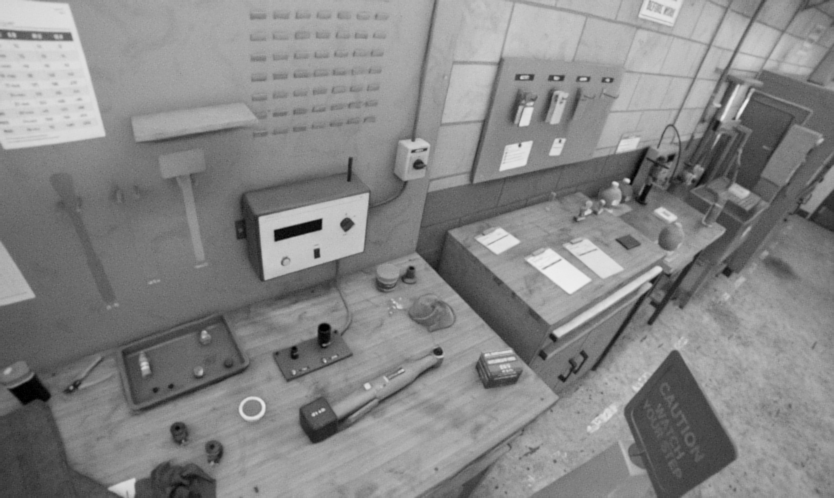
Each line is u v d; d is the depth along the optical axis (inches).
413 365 43.74
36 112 25.37
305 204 39.91
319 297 51.99
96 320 37.32
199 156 34.88
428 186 56.29
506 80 51.43
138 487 30.32
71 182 29.26
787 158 107.48
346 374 43.86
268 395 40.16
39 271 31.38
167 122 29.36
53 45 23.92
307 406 36.91
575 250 65.87
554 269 60.93
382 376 41.84
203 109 32.07
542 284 57.94
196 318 45.10
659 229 83.18
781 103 110.37
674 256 75.34
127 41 26.30
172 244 38.16
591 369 95.35
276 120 37.38
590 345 75.28
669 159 93.64
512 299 56.67
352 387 42.72
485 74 49.96
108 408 35.22
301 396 40.81
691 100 92.42
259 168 39.30
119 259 35.49
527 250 63.85
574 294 57.33
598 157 79.94
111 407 35.37
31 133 25.85
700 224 89.23
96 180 30.42
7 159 25.86
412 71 42.81
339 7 34.15
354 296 53.15
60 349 36.51
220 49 30.61
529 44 50.99
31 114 25.26
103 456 31.82
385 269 54.42
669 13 64.77
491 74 50.52
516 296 55.65
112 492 29.33
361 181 44.61
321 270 52.72
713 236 85.76
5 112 24.40
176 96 30.70
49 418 33.07
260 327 46.68
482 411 42.84
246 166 38.33
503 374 44.02
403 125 46.58
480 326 52.55
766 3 86.72
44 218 29.43
